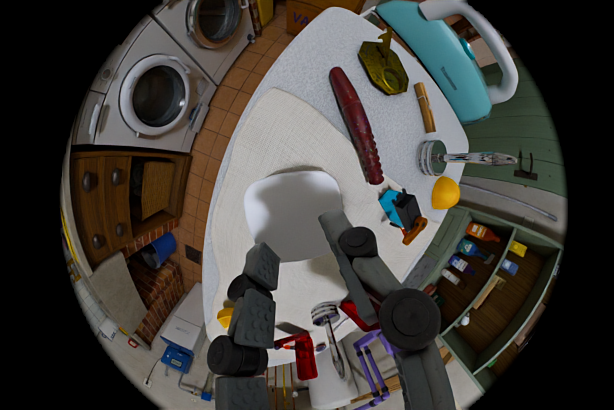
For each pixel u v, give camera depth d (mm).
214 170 827
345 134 111
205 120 698
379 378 174
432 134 127
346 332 236
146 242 501
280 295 155
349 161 118
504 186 406
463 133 137
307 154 110
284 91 89
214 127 733
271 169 108
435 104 114
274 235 76
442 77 97
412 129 120
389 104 108
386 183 132
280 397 514
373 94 102
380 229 150
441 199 141
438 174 120
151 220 570
